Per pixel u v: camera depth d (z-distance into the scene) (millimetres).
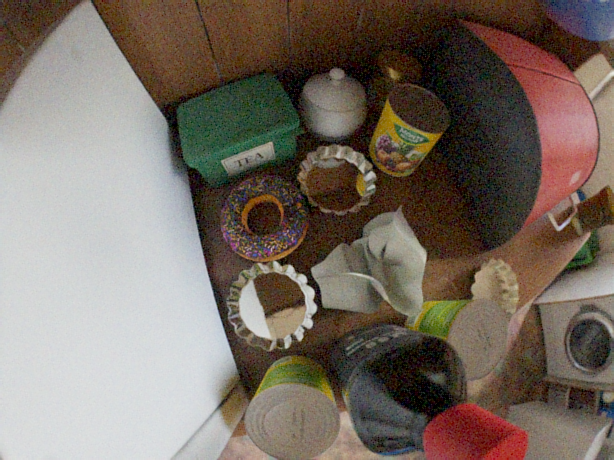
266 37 228
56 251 69
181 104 261
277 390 160
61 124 78
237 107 258
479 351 161
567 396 628
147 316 128
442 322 188
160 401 101
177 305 172
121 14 125
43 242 62
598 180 701
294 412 155
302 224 269
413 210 303
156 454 72
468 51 185
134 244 139
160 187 206
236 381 223
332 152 318
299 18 213
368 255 263
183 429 105
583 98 171
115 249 117
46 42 51
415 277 215
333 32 243
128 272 123
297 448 146
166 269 175
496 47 161
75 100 89
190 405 127
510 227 230
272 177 284
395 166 293
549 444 417
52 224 70
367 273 279
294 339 252
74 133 90
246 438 926
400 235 220
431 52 298
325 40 254
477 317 170
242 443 917
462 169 290
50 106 67
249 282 281
